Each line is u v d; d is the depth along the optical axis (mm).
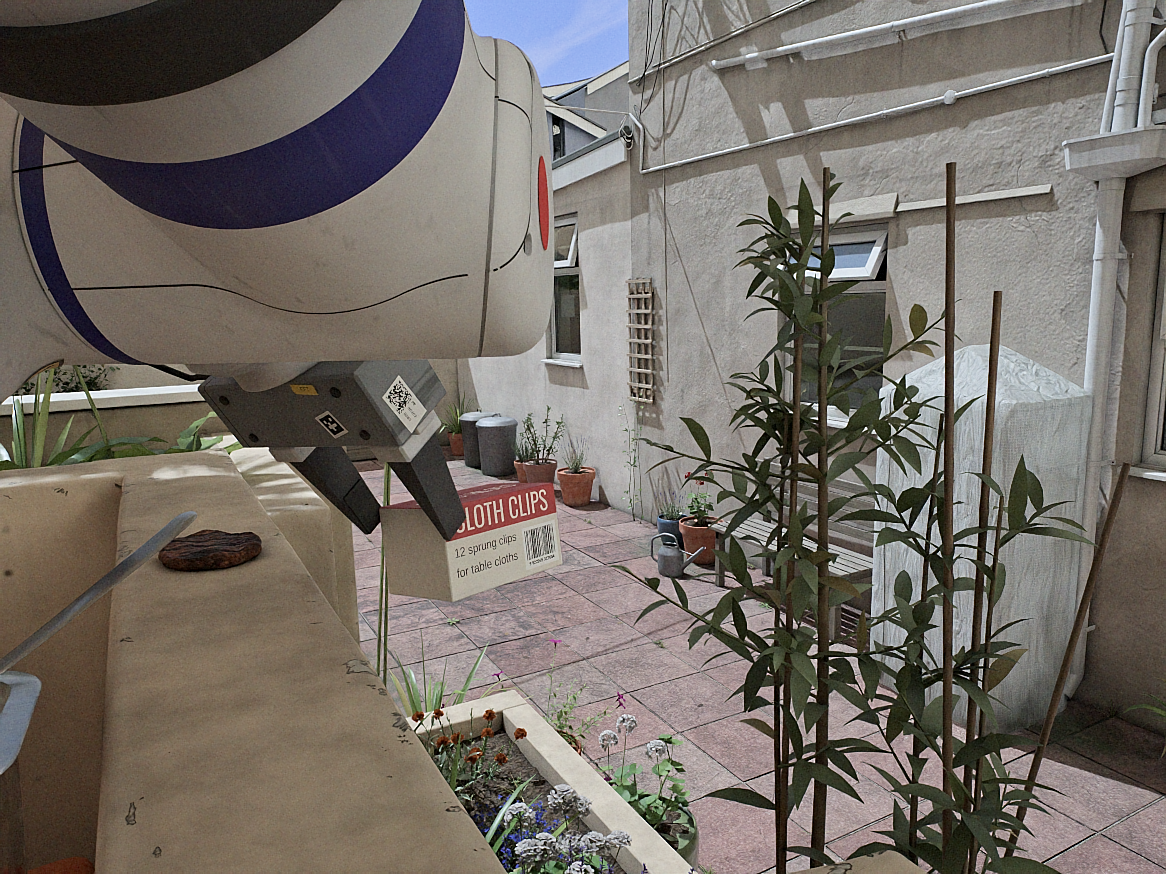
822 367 1075
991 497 3555
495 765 2617
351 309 231
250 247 192
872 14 4694
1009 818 924
